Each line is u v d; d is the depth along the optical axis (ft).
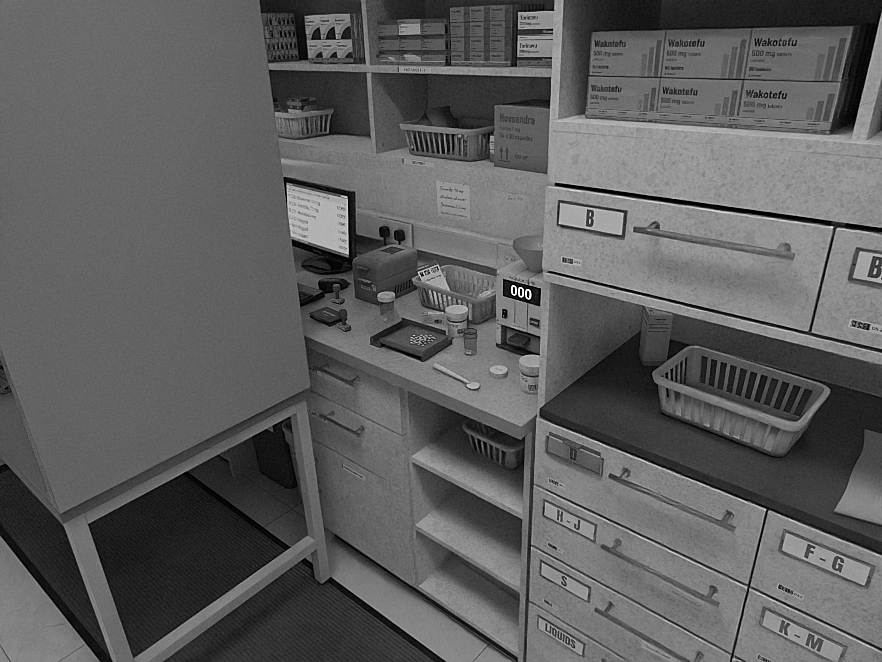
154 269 4.791
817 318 3.212
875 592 3.501
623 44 3.546
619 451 4.321
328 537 8.003
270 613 7.025
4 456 5.439
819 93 3.028
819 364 4.864
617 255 3.820
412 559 6.753
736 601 4.114
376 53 6.343
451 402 5.295
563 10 3.607
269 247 5.522
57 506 4.697
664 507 4.232
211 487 9.039
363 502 6.943
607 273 3.906
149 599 7.247
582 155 3.754
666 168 3.457
